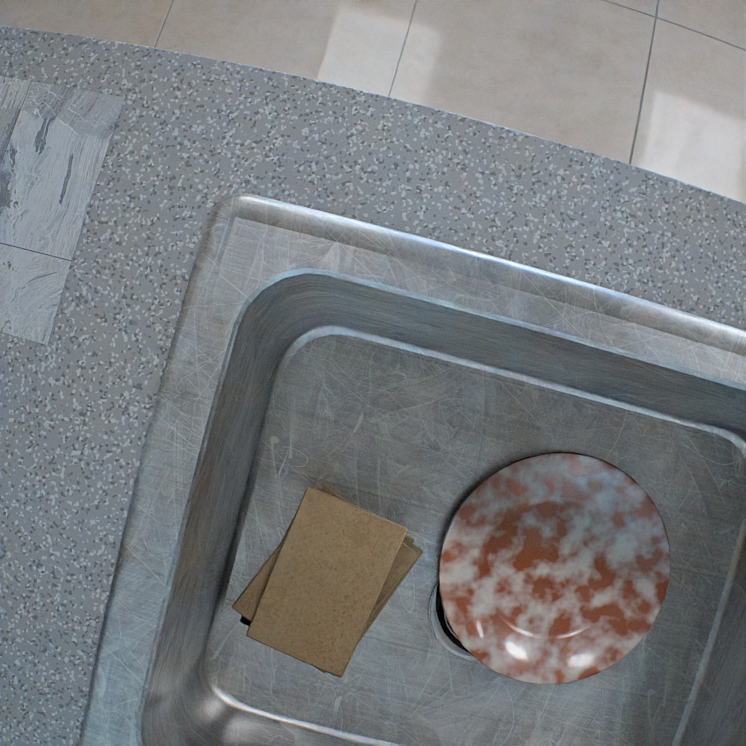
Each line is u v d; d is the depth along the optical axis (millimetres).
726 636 692
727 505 719
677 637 712
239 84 565
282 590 676
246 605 681
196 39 1499
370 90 1493
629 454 721
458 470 720
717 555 716
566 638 704
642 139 1491
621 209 561
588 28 1503
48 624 543
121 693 538
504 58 1498
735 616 688
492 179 561
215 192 560
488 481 701
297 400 723
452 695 709
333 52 1498
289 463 720
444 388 724
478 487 699
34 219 558
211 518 617
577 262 559
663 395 652
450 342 675
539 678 692
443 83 1495
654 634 712
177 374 549
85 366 553
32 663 541
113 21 1501
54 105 563
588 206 561
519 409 723
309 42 1499
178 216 559
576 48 1501
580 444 721
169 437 548
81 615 544
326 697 708
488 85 1495
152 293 556
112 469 550
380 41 1499
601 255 559
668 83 1498
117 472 549
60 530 547
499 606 708
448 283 555
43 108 563
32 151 561
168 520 546
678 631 712
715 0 1510
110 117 563
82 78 565
